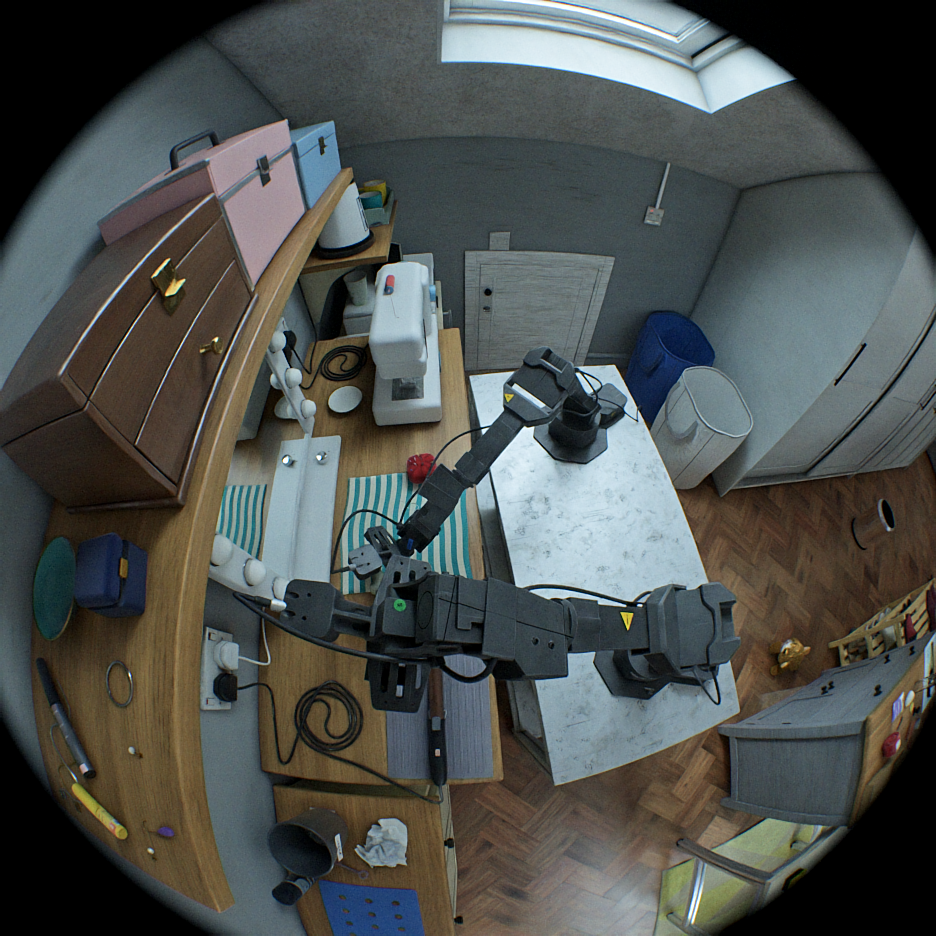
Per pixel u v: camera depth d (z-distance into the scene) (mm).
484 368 2095
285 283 398
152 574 212
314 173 499
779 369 1182
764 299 1172
